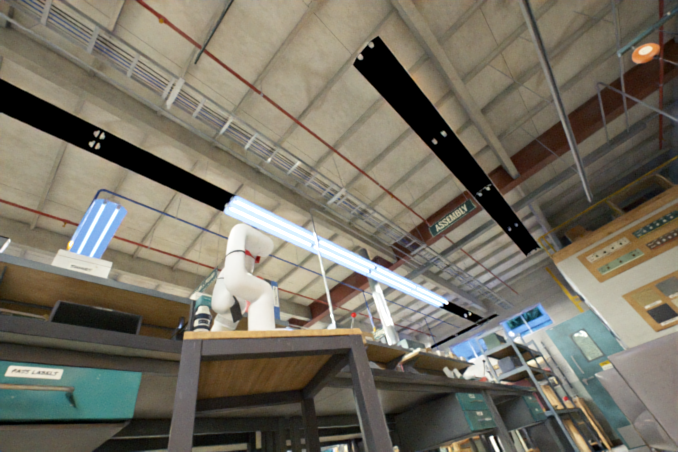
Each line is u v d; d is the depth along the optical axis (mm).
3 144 2968
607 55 3526
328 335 711
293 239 3702
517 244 4906
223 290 980
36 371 605
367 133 3758
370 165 4078
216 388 832
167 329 1578
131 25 2498
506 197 5274
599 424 5910
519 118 4051
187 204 3999
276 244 4960
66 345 668
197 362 564
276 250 5026
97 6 2362
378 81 2482
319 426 1722
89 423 661
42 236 3727
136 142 3244
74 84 2447
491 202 3987
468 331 8268
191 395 522
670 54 3608
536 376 5207
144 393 973
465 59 3301
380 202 4723
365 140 3828
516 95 3773
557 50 3372
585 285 4755
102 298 1294
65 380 630
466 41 3158
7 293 1154
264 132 3471
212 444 1523
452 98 3629
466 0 2869
